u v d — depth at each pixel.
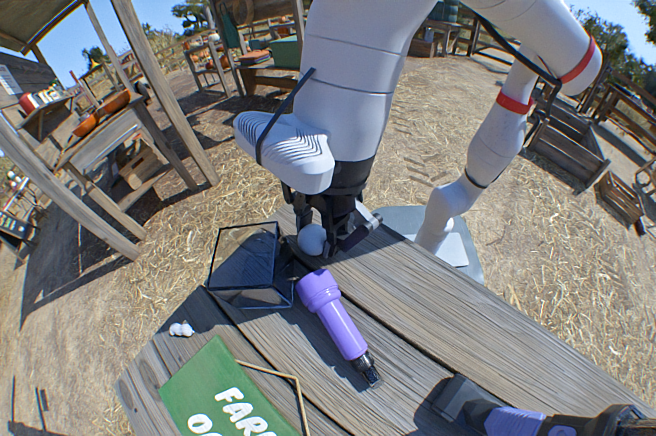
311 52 0.100
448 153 1.584
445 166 1.496
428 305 0.250
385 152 1.604
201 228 1.314
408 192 1.364
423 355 0.220
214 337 0.231
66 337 0.849
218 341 0.229
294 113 0.140
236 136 0.133
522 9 0.079
